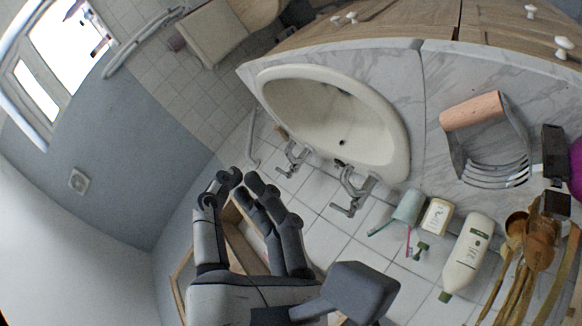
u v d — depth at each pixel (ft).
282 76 1.240
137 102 2.461
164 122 3.080
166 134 3.185
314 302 0.183
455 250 0.942
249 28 2.941
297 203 2.243
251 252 1.919
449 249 1.165
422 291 1.051
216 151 4.262
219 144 4.276
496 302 0.612
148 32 2.014
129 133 2.470
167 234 3.227
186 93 3.278
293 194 2.360
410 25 0.895
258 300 0.200
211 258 0.246
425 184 1.254
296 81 2.038
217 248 0.271
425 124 0.803
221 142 4.304
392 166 1.322
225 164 3.646
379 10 1.412
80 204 1.503
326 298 0.170
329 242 1.752
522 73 0.276
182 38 2.419
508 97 0.371
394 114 0.873
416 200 1.359
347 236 1.715
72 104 1.174
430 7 1.062
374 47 0.645
